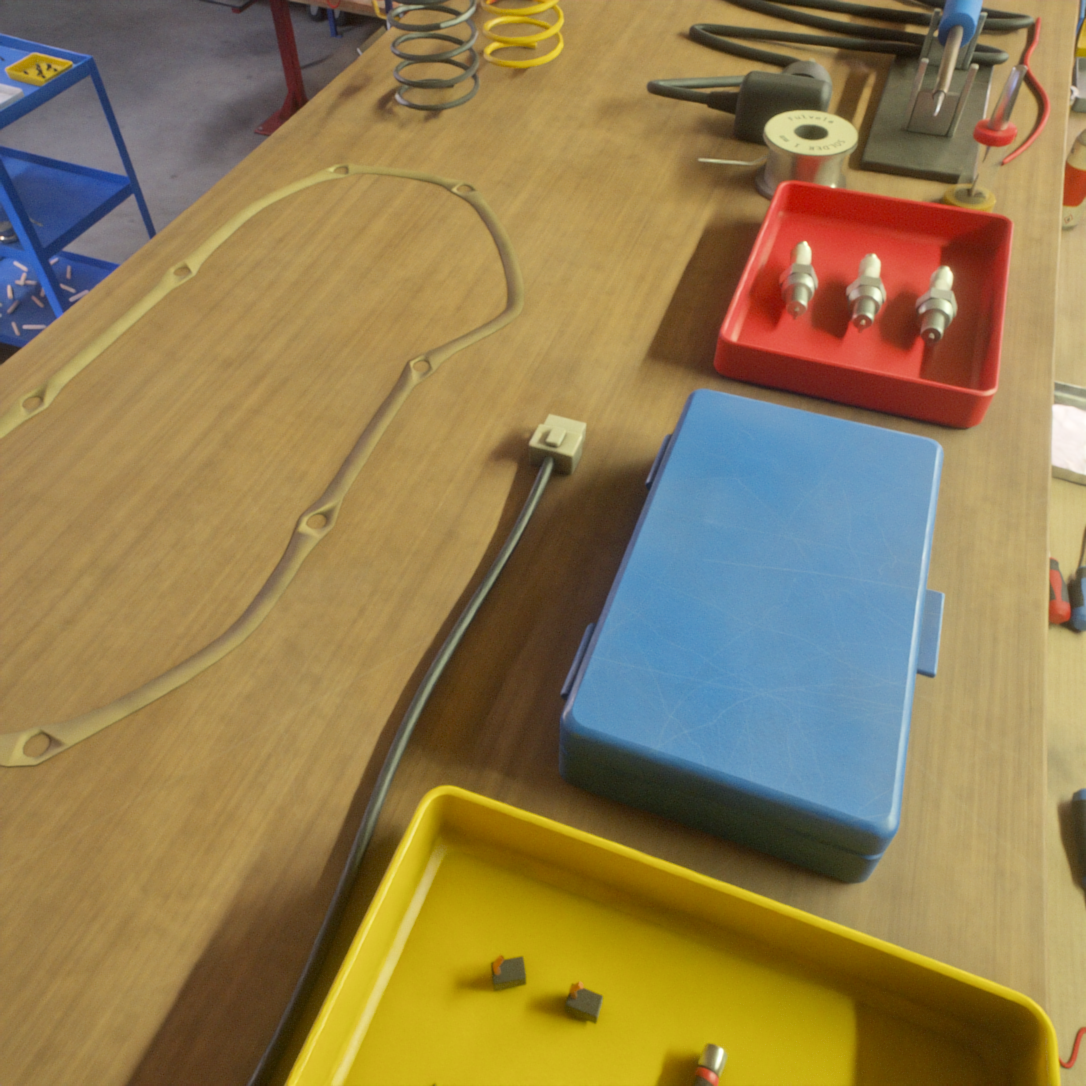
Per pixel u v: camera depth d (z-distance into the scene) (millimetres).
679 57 681
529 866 294
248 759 320
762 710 293
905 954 253
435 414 434
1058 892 1028
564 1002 270
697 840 303
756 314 482
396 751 317
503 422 431
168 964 279
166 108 4077
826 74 593
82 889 293
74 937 284
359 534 386
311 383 447
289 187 560
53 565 374
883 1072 261
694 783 284
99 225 3491
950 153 580
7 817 308
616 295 496
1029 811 312
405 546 382
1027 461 417
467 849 297
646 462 415
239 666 344
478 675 342
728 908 270
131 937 284
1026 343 471
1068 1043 938
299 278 502
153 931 285
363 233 531
